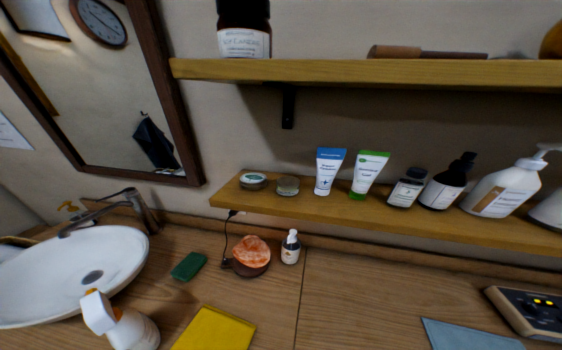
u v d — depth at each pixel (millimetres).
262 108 431
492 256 573
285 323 468
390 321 480
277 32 340
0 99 574
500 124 359
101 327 297
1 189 921
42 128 616
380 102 376
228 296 525
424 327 468
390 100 371
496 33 288
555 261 537
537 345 443
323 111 409
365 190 387
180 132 476
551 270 561
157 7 352
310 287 557
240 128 474
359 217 349
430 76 193
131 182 701
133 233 622
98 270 572
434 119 376
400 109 377
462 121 369
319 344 431
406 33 307
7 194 943
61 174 760
